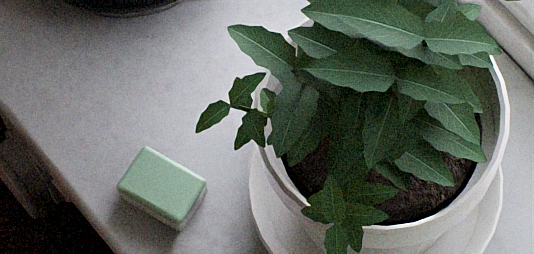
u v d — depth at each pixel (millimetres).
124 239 759
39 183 898
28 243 977
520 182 765
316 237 726
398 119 601
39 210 955
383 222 674
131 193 752
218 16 805
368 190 645
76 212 874
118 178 772
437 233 664
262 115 652
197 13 806
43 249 975
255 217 740
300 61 610
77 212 874
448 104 615
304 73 608
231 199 766
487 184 654
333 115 631
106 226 762
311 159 678
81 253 870
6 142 896
